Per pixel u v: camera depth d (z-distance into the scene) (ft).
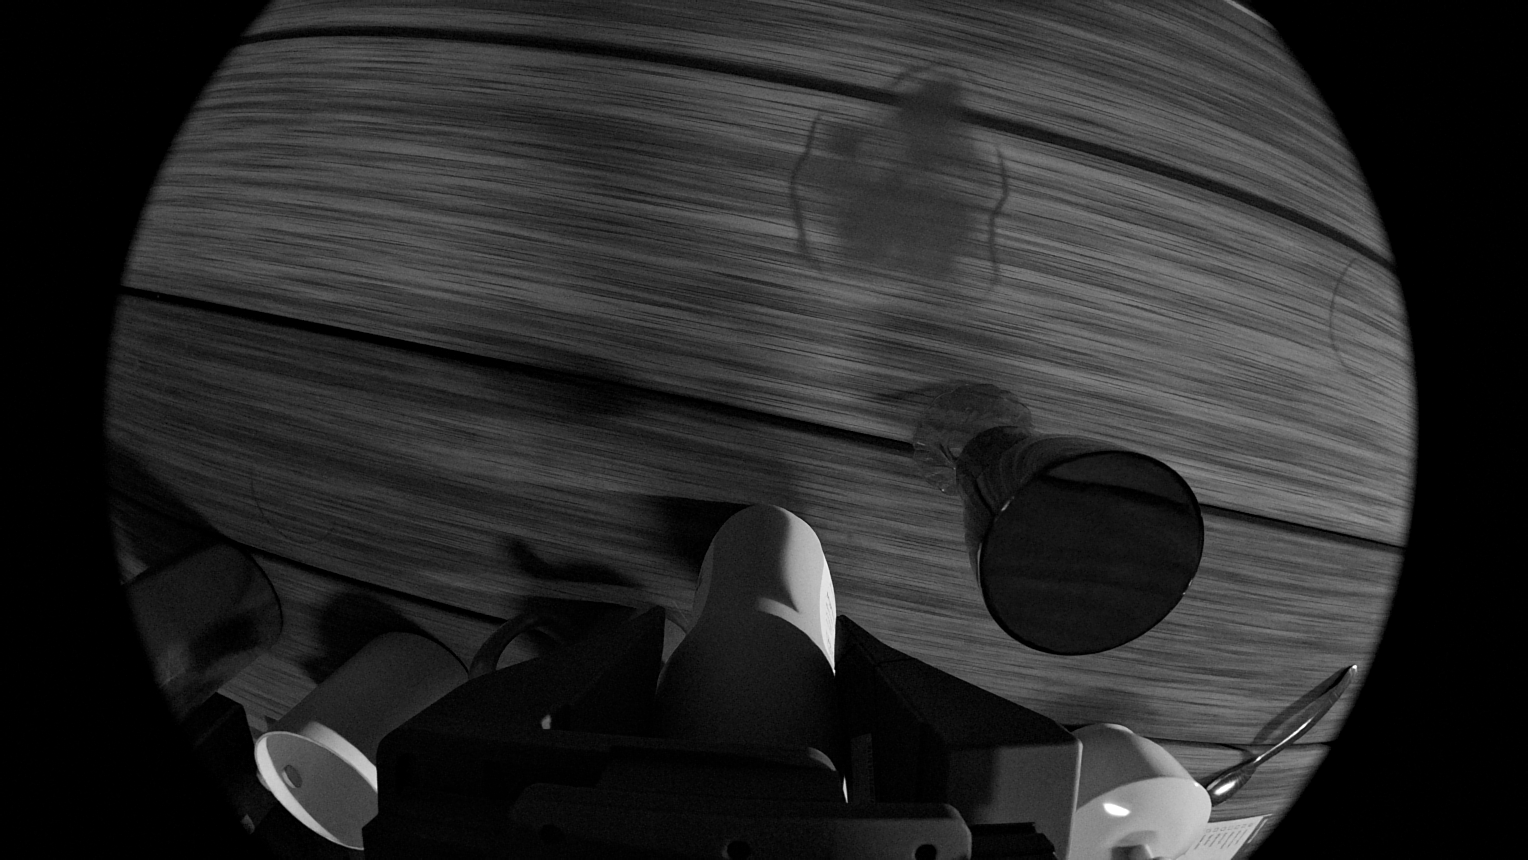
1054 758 0.243
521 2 0.733
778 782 0.215
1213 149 0.723
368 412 0.918
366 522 0.977
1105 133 0.732
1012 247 0.784
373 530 0.980
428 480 0.944
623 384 0.889
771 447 0.887
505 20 0.741
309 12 0.742
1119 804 0.807
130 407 0.957
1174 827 0.802
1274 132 0.705
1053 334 0.813
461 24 0.747
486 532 0.963
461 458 0.928
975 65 0.722
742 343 0.847
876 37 0.721
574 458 0.914
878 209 0.780
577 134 0.781
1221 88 0.698
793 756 0.229
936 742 0.256
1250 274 0.766
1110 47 0.699
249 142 0.805
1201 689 0.961
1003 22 0.703
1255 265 0.761
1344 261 0.744
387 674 0.913
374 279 0.856
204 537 1.028
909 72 0.728
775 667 0.430
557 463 0.919
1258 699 0.962
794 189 0.784
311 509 0.979
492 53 0.755
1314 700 0.960
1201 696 0.966
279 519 0.992
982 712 0.280
